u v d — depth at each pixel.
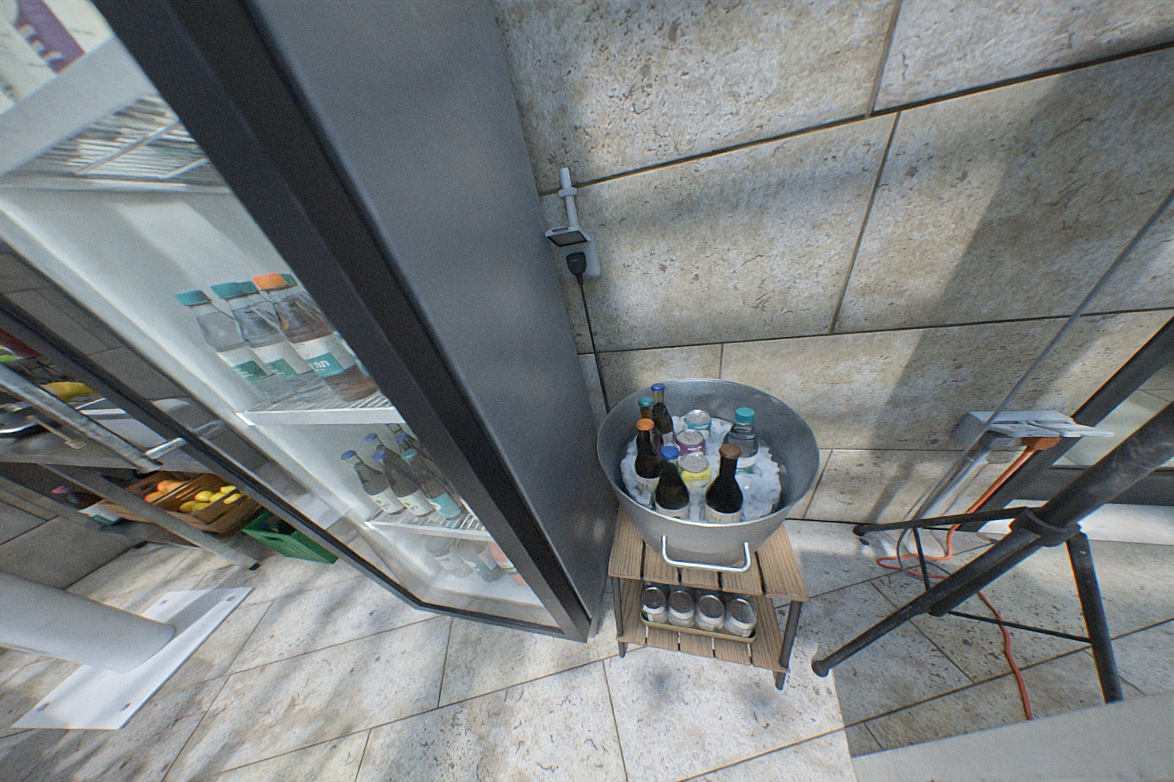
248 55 0.185
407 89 0.295
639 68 0.491
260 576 1.330
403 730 0.812
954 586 0.575
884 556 0.973
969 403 0.728
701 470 0.562
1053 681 0.692
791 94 0.477
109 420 0.613
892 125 0.477
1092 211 0.492
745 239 0.609
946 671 0.734
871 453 0.877
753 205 0.573
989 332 0.627
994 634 0.775
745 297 0.678
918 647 0.778
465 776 0.722
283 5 0.202
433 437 0.350
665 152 0.550
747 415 0.521
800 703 0.730
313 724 0.856
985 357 0.658
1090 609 0.533
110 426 0.636
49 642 0.919
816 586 0.934
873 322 0.659
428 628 1.024
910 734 0.663
